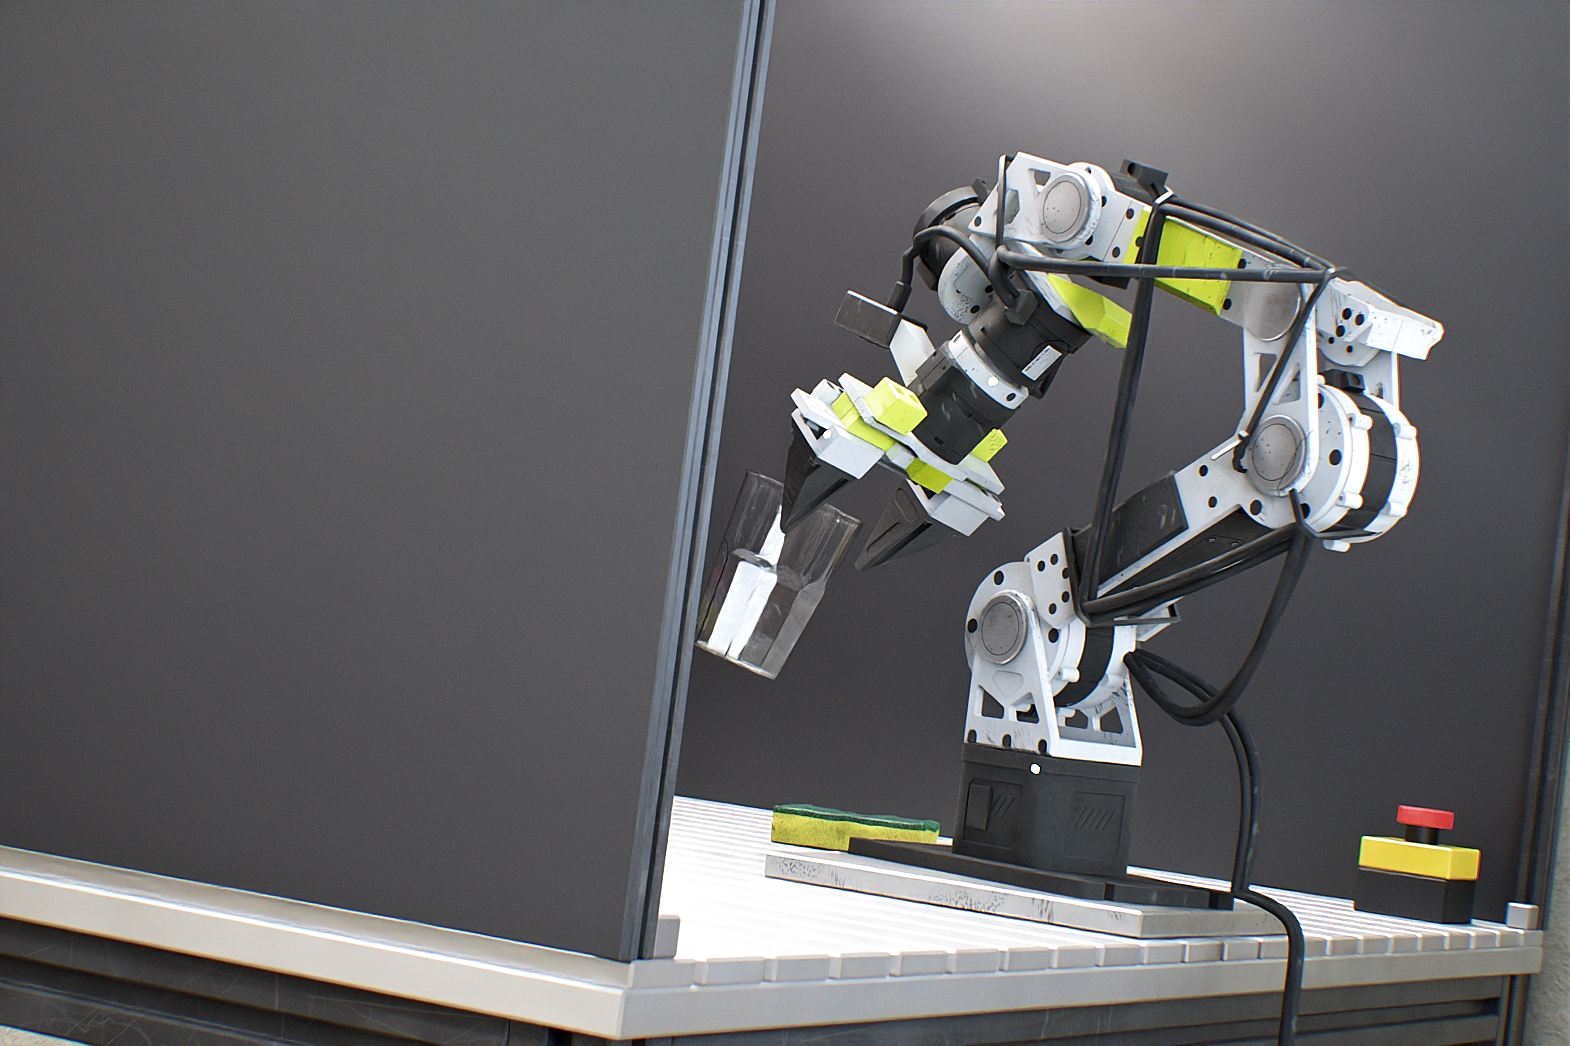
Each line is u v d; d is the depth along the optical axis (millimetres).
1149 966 1762
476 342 1354
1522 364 2466
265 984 1393
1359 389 1799
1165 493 1847
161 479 1429
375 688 1361
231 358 1417
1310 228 2562
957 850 1932
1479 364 2483
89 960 1441
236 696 1396
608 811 1298
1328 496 1761
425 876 1338
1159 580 1828
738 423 2800
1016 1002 1615
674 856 1978
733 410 2804
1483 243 2491
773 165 2810
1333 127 2561
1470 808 2450
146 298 1444
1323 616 2523
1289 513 1781
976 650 1947
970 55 2726
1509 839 2433
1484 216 2493
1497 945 2315
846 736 2717
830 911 1694
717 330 1311
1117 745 1946
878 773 2698
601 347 1323
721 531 2797
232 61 1434
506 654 1330
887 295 2741
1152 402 2612
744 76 1313
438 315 1365
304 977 1383
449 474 1354
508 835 1321
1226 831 2543
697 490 1315
